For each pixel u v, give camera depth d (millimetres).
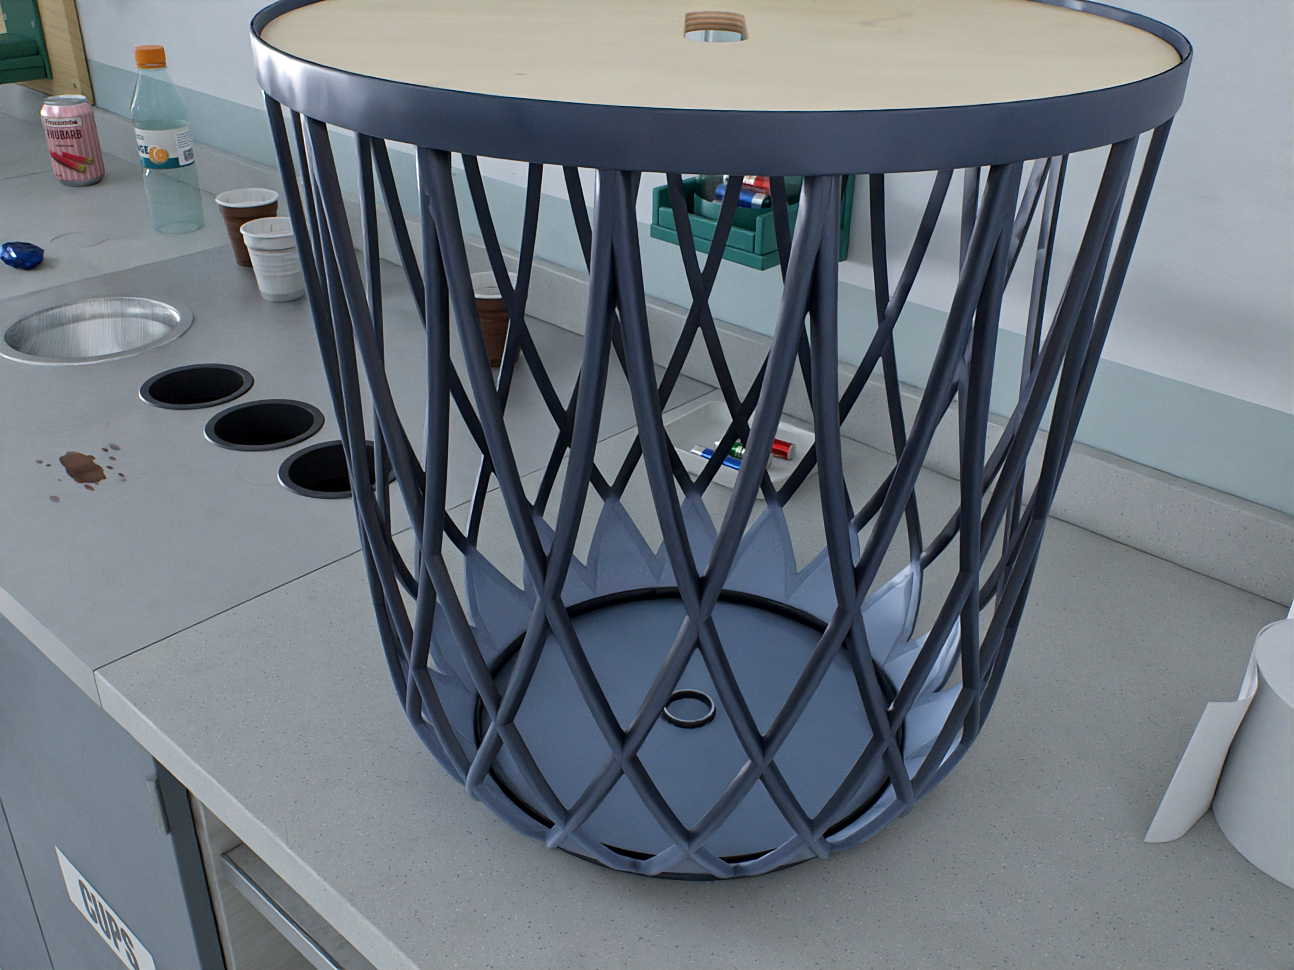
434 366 465
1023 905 625
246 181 1635
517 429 1087
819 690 764
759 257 952
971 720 611
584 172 1221
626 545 856
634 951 595
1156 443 909
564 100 412
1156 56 505
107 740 899
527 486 997
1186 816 656
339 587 865
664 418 1111
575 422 453
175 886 909
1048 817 679
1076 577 893
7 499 964
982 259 427
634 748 533
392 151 1426
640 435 449
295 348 1237
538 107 388
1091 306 489
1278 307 817
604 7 599
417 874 636
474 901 621
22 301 1338
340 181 1519
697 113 379
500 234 1343
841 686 769
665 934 605
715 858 586
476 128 399
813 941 602
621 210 400
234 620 828
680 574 478
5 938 1496
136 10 1719
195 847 893
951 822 675
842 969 588
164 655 793
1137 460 923
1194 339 863
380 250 1476
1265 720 628
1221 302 841
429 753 716
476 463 1030
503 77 444
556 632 508
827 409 440
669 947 598
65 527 929
